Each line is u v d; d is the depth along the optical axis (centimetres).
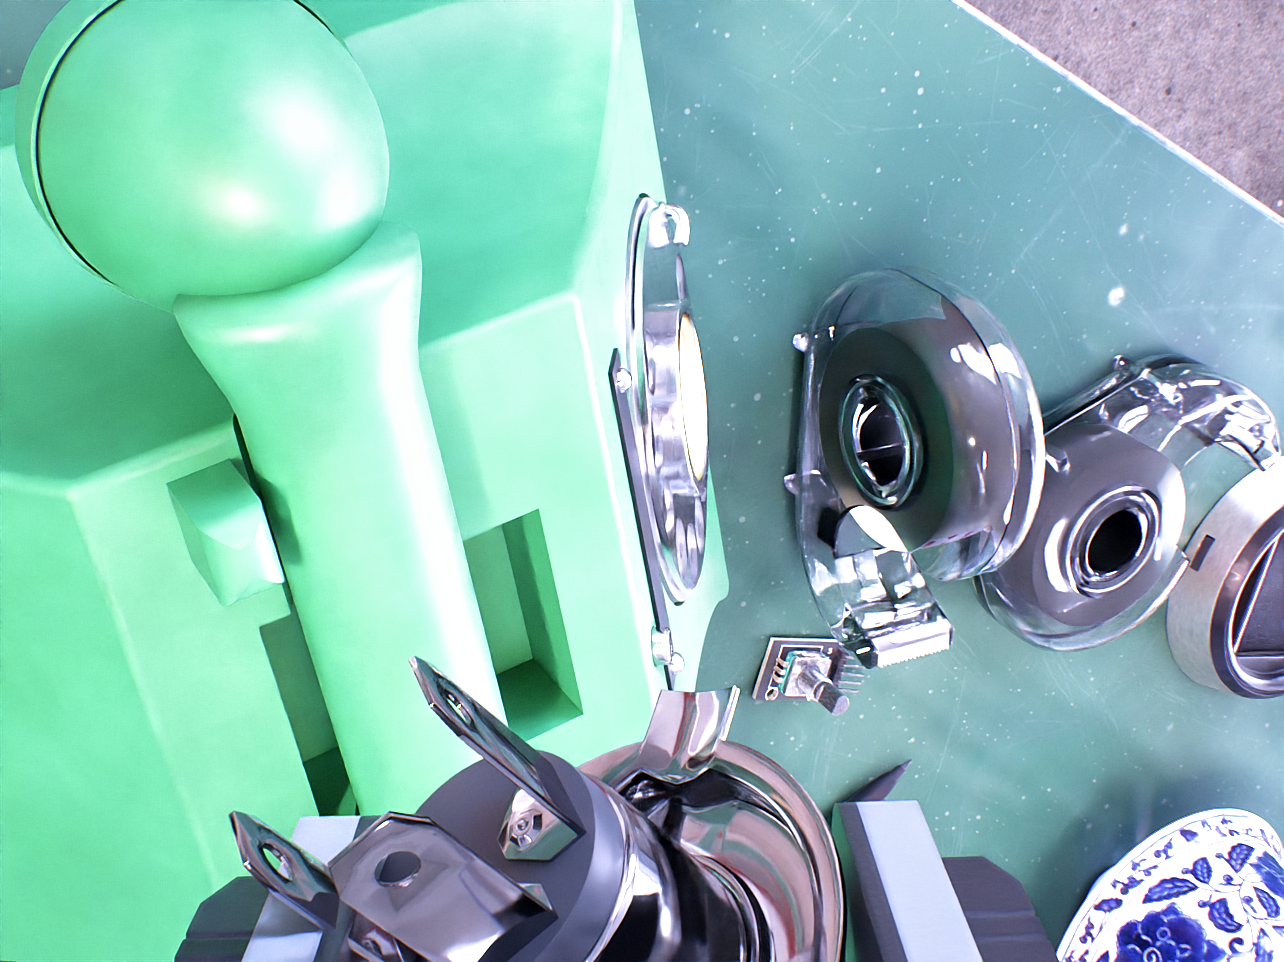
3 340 32.0
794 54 46.1
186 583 29.6
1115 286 54.2
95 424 29.7
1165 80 157.7
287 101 26.9
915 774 58.4
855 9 46.4
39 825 33.6
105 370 31.1
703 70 45.0
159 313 32.3
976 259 51.3
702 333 48.1
